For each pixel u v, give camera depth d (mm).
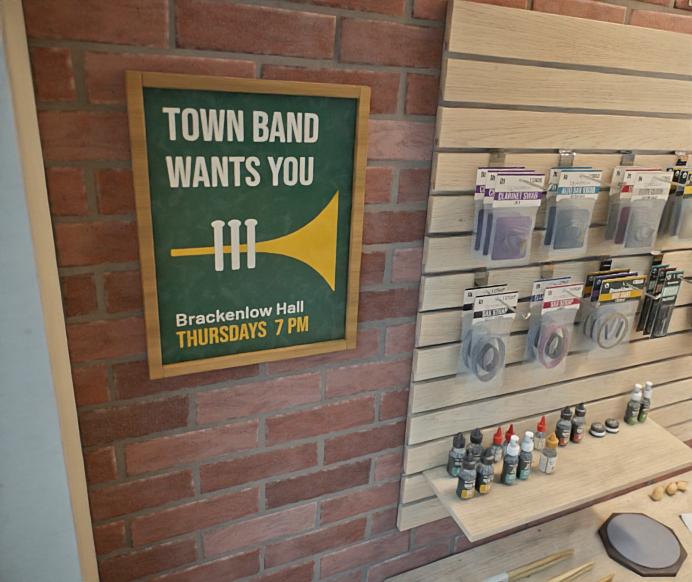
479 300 1119
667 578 1470
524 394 1365
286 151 926
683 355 1625
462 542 1487
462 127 1039
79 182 816
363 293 1094
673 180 1289
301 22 875
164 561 1098
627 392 1565
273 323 1021
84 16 753
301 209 971
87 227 841
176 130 843
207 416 1033
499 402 1335
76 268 856
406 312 1155
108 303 890
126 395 953
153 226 874
